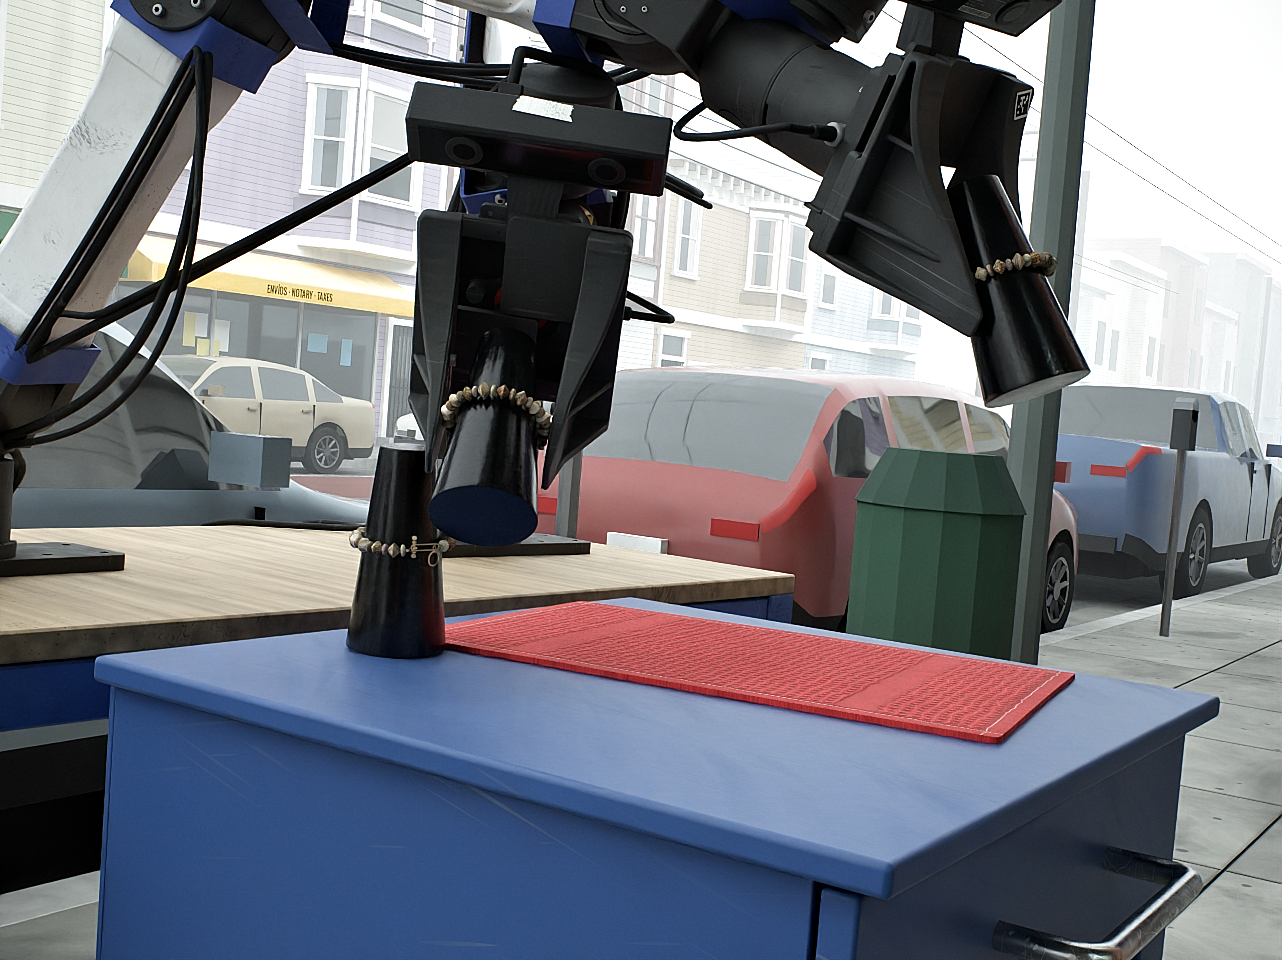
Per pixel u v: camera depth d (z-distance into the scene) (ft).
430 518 2.137
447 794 1.788
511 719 1.931
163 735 2.093
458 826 1.778
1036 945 1.793
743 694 2.178
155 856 2.104
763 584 3.882
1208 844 13.677
